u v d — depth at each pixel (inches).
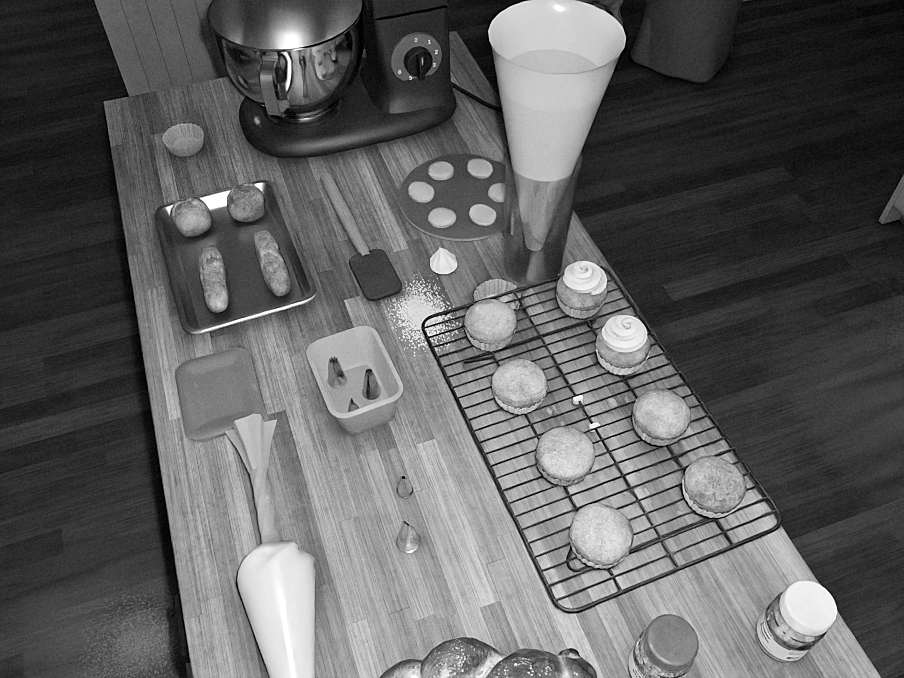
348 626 32.76
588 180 103.87
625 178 104.10
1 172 105.01
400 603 33.34
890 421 81.35
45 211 100.46
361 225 47.08
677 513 35.81
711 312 90.21
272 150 50.05
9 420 81.58
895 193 95.34
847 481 77.20
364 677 31.54
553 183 49.31
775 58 120.67
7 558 72.57
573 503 34.05
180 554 34.67
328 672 31.66
